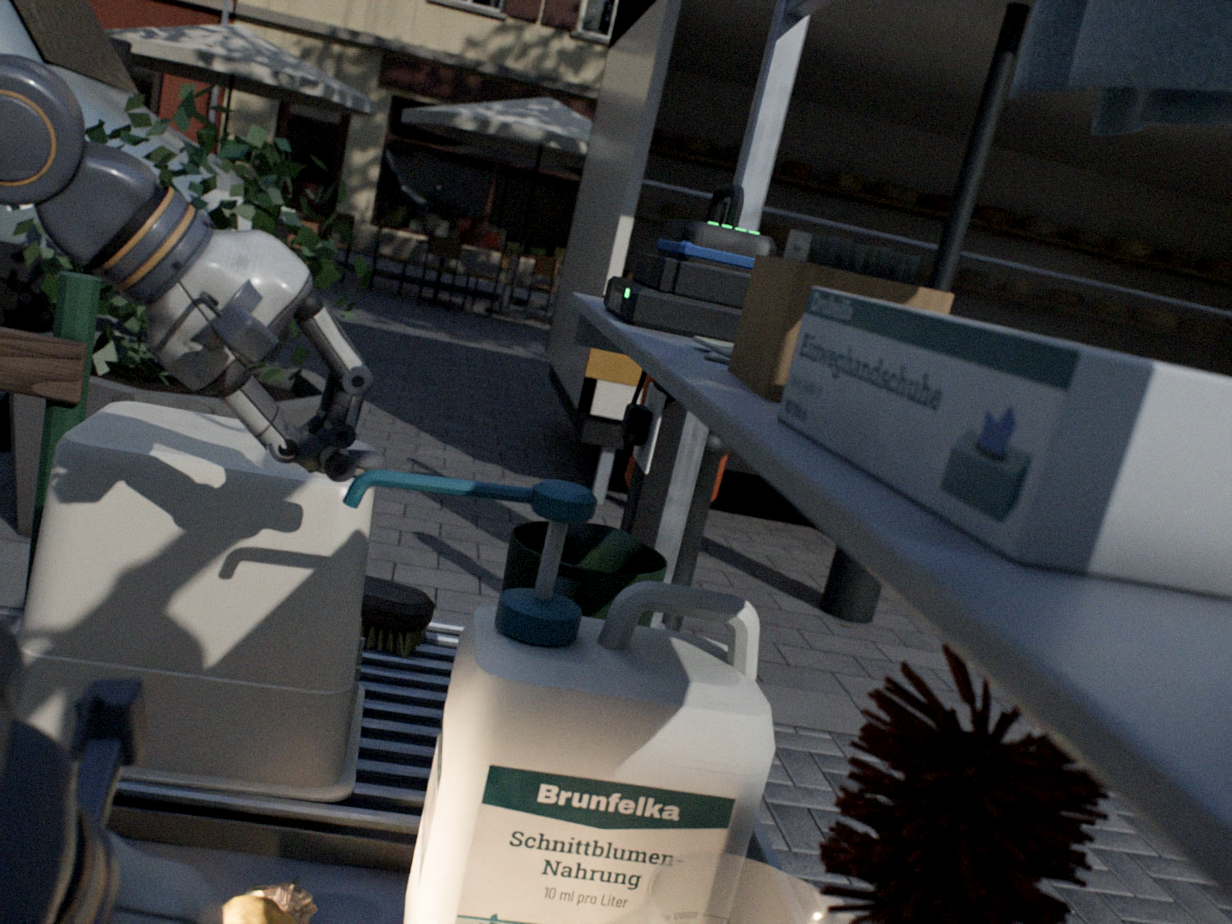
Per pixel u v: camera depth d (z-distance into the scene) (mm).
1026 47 537
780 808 2738
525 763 608
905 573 280
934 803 368
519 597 649
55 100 509
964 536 322
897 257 586
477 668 613
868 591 4379
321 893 744
